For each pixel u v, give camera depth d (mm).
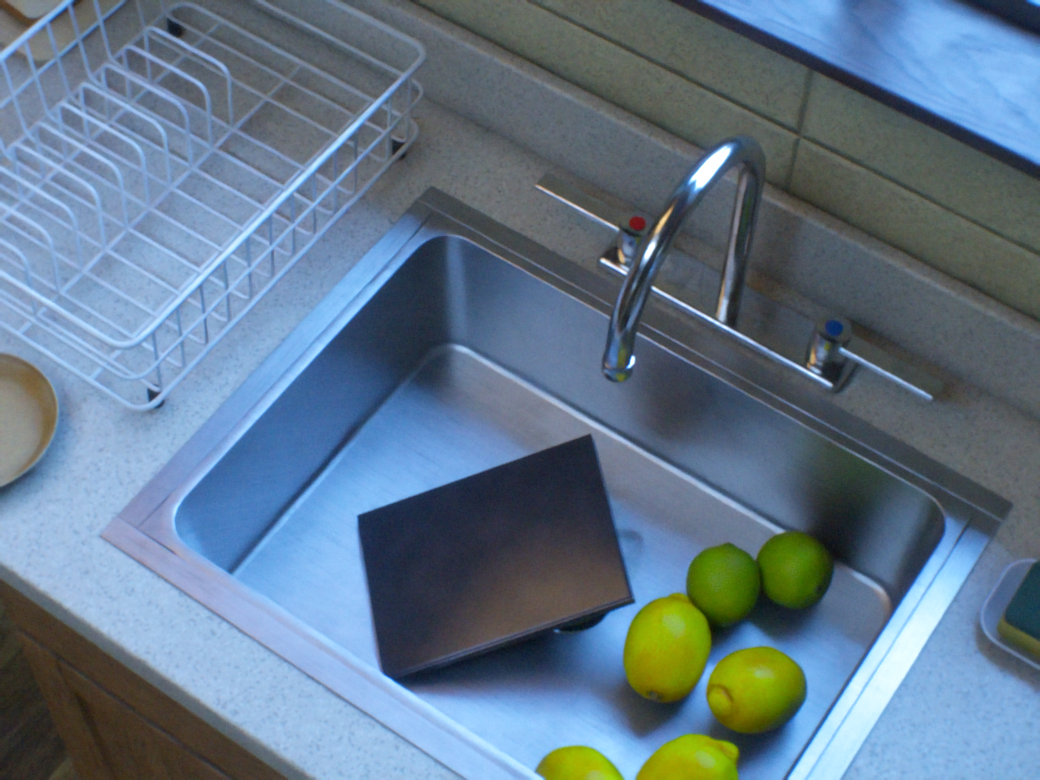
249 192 1748
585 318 1689
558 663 1634
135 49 1718
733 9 1491
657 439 1743
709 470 1727
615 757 1584
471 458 1756
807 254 1644
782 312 1662
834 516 1661
